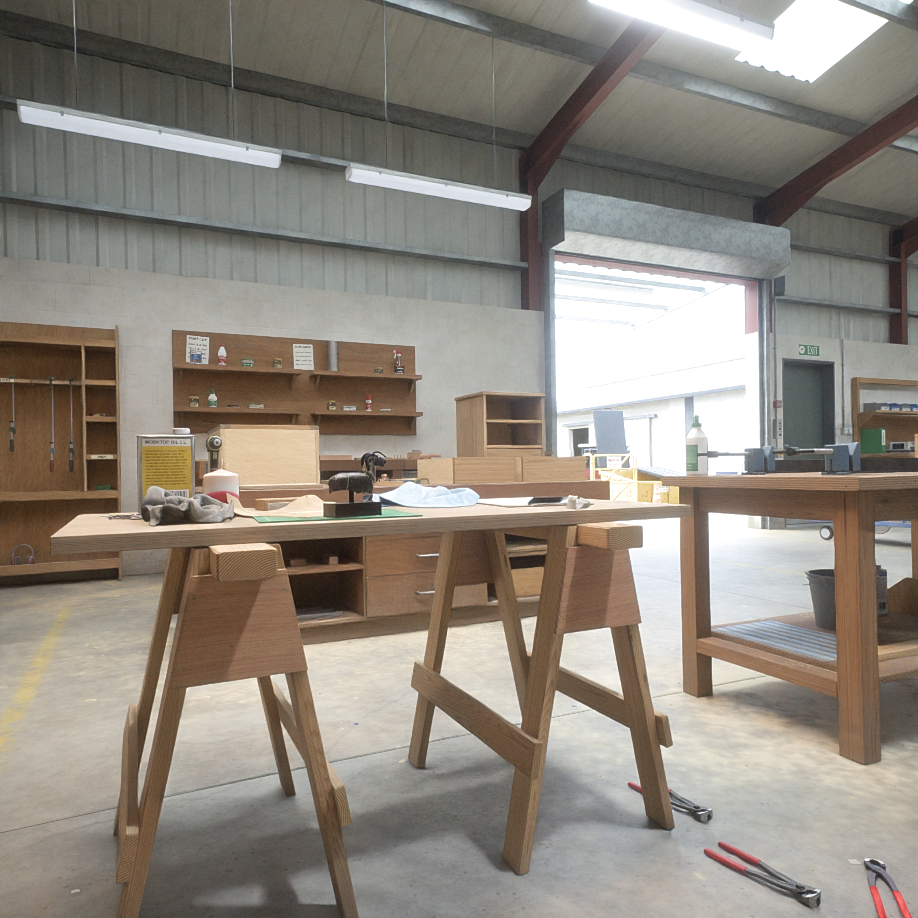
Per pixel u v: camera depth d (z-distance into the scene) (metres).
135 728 1.467
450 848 1.446
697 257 7.502
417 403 6.417
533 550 3.660
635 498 12.206
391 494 1.796
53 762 1.922
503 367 6.814
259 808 1.632
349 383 6.116
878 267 9.570
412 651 2.988
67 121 4.171
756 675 2.589
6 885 1.361
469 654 2.925
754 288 8.361
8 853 1.473
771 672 2.073
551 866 1.377
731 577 4.816
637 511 1.480
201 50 5.570
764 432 8.311
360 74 5.961
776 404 8.371
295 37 5.518
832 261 9.158
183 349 5.533
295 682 1.165
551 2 5.428
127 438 5.375
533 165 6.864
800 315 8.895
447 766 1.838
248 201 5.973
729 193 8.380
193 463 1.495
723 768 1.808
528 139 6.956
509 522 1.345
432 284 6.703
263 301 5.826
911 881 1.327
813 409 8.945
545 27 5.669
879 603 2.589
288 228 6.117
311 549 3.527
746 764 1.831
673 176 7.764
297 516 1.299
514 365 6.868
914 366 9.576
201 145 4.487
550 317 6.919
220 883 1.343
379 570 3.218
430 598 3.328
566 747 1.950
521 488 3.475
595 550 1.417
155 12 5.188
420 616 3.369
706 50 6.100
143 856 1.065
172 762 1.899
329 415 6.001
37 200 5.185
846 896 1.281
